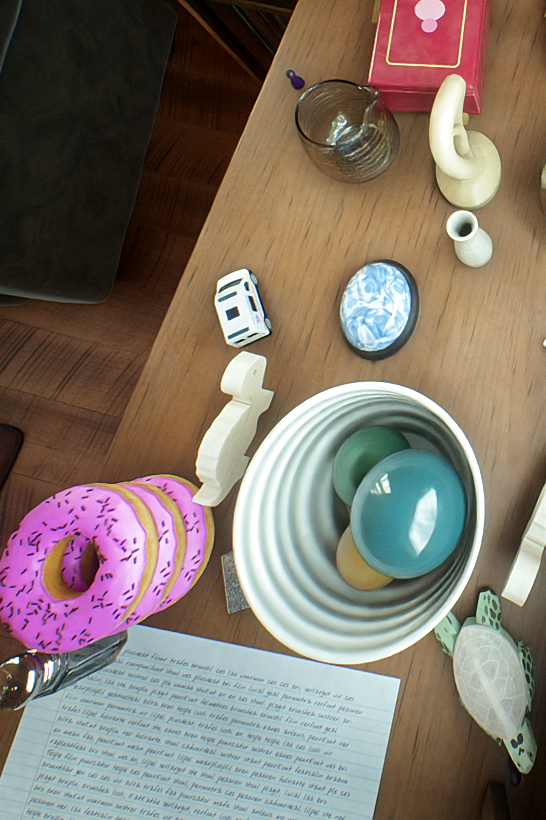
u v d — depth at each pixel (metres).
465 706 0.457
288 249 0.580
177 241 1.537
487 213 0.588
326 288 0.568
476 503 0.418
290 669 0.477
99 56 1.359
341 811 0.451
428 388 0.540
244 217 0.590
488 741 0.463
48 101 1.229
